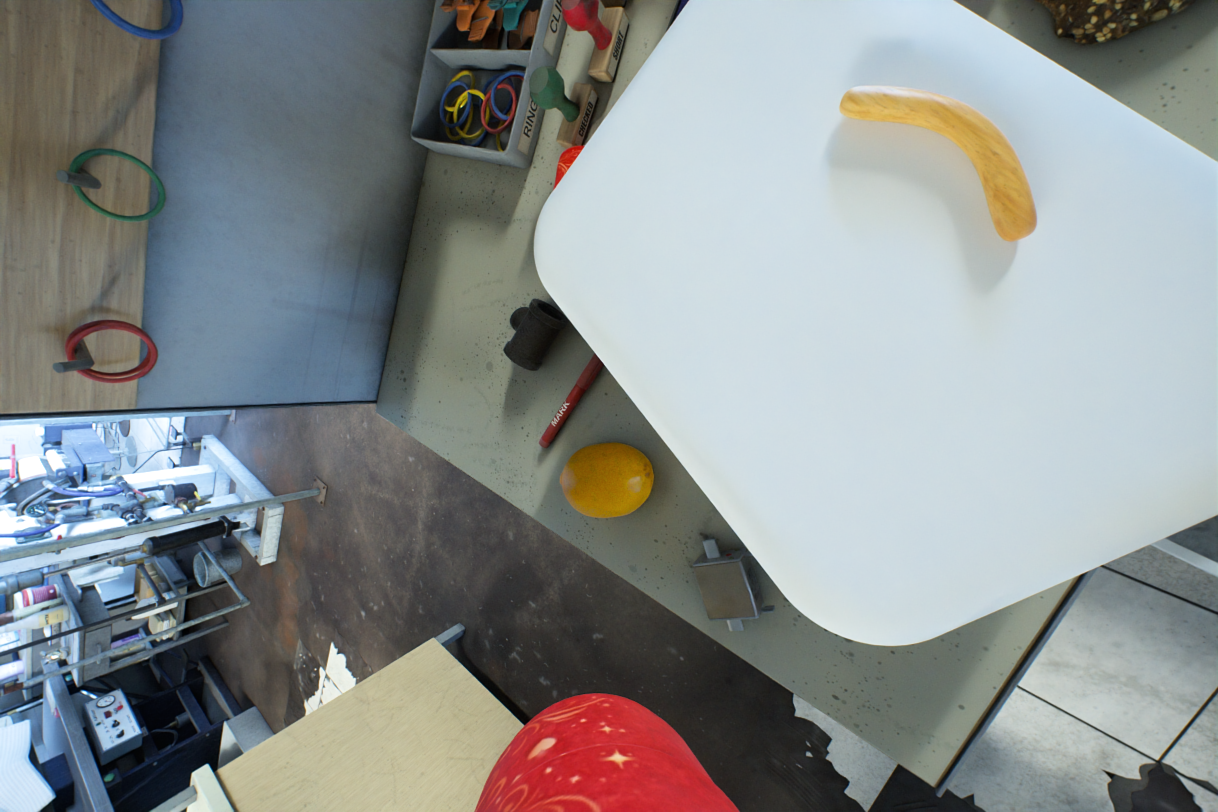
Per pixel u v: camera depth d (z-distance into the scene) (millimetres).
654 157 238
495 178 518
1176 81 254
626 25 416
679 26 230
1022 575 173
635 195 245
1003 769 1006
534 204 491
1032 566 171
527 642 1724
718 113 220
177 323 438
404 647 2128
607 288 257
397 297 624
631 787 61
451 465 1894
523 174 497
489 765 1403
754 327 216
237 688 3149
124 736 2613
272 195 461
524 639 1731
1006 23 289
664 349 241
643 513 442
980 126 162
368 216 549
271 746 1268
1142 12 247
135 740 2639
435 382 589
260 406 530
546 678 1684
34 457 2386
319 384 580
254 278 476
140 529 1817
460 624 1908
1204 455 146
